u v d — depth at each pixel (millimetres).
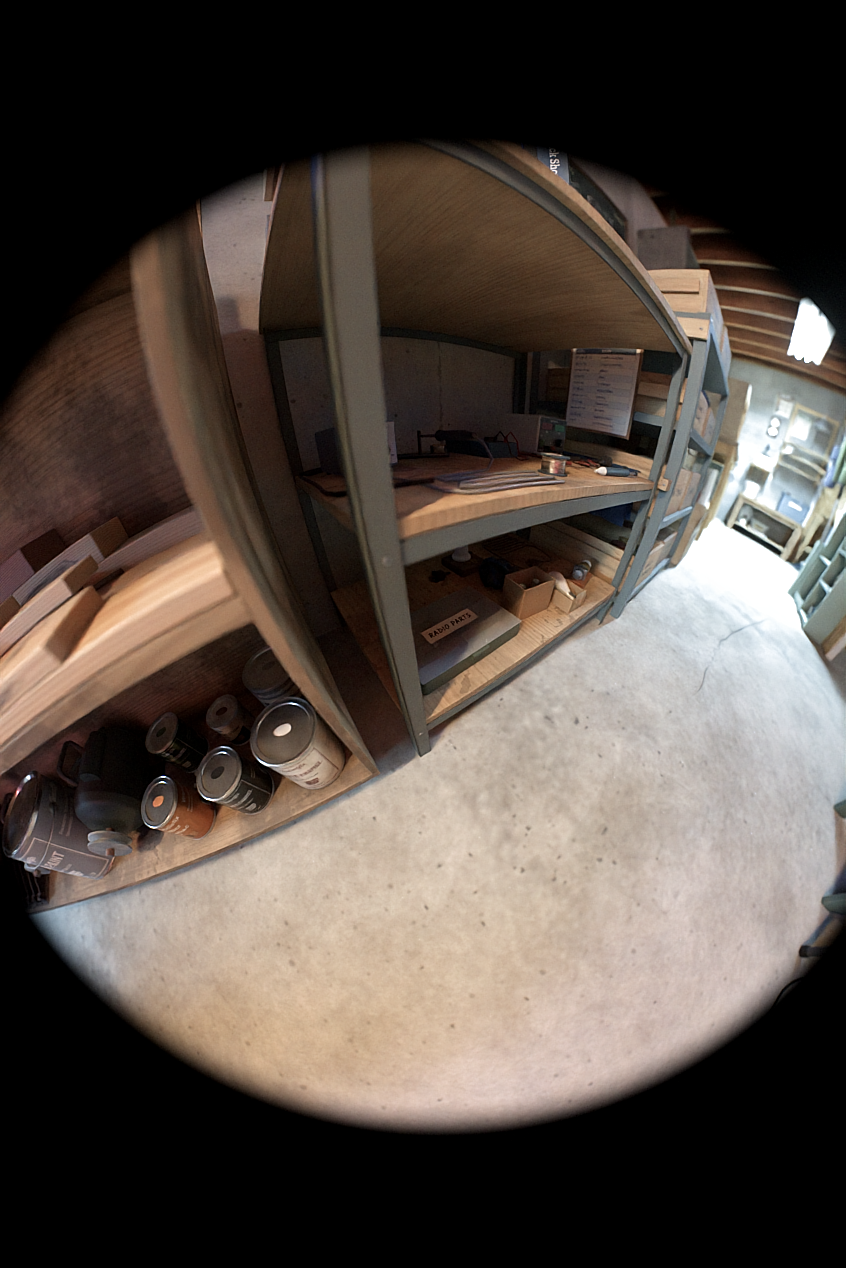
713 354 275
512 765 517
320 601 759
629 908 269
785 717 453
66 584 91
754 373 972
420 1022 160
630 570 724
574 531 890
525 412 729
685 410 357
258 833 297
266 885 320
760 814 299
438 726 594
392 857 389
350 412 127
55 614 80
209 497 92
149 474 193
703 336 202
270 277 120
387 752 548
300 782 328
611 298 173
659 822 375
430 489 274
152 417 154
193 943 185
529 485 283
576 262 118
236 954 201
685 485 643
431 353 467
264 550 238
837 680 469
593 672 683
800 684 521
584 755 516
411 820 442
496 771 510
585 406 552
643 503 541
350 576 773
